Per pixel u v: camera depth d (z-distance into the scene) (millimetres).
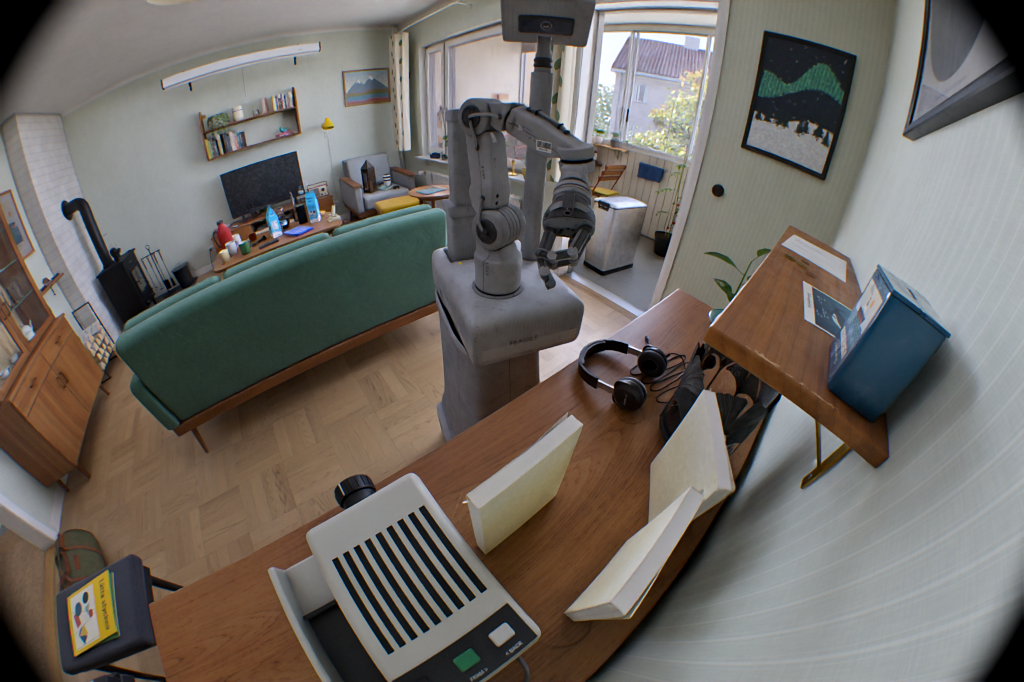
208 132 1926
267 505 1066
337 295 1311
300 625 245
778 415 563
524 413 608
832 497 184
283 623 282
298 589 294
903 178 256
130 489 888
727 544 349
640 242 3374
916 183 202
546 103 578
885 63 385
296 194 2960
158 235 2089
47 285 807
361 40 2426
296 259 1079
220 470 1134
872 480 139
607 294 2430
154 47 819
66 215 933
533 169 683
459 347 775
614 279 2640
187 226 2318
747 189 1212
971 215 78
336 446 1343
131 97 1100
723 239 1437
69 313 1110
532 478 326
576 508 466
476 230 628
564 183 427
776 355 214
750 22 731
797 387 190
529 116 450
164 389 875
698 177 1384
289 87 2292
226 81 1778
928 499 71
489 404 848
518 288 732
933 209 150
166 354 825
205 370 1003
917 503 79
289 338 1255
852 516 139
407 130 3113
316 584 306
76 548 407
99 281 1494
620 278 2662
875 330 138
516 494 320
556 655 299
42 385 571
